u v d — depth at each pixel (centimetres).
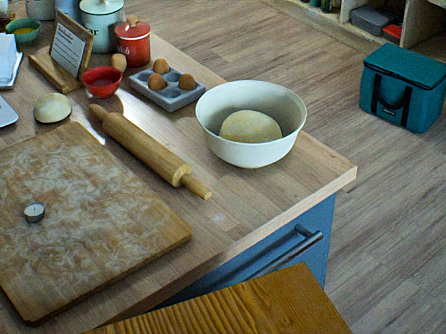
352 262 231.9
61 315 105.2
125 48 174.9
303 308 99.1
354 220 251.3
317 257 153.1
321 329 95.6
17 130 150.2
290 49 371.7
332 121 310.4
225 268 128.3
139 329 94.4
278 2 412.9
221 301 99.8
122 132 144.1
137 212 125.8
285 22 401.8
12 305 105.8
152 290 111.1
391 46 320.4
